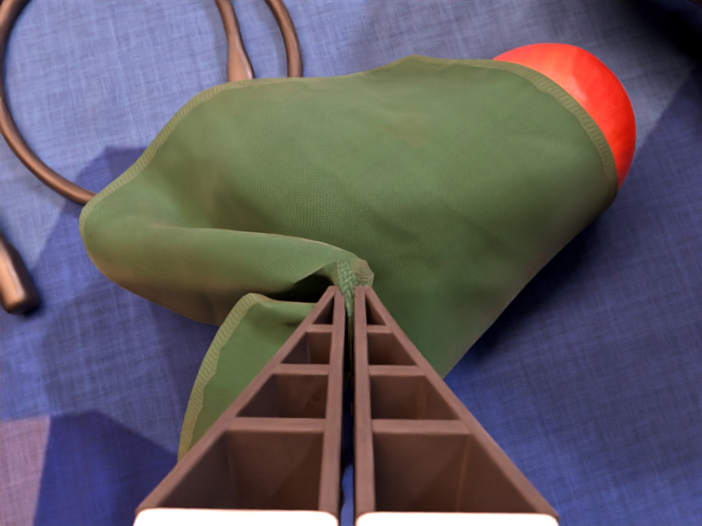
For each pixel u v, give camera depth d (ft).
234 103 0.540
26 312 0.711
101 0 0.788
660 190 0.749
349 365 0.371
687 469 0.687
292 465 0.246
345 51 0.778
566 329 0.715
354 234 0.501
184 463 0.214
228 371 0.457
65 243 0.727
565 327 0.716
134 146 0.751
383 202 0.494
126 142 0.752
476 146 0.499
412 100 0.546
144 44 0.777
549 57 0.534
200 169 0.540
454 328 0.570
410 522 0.188
